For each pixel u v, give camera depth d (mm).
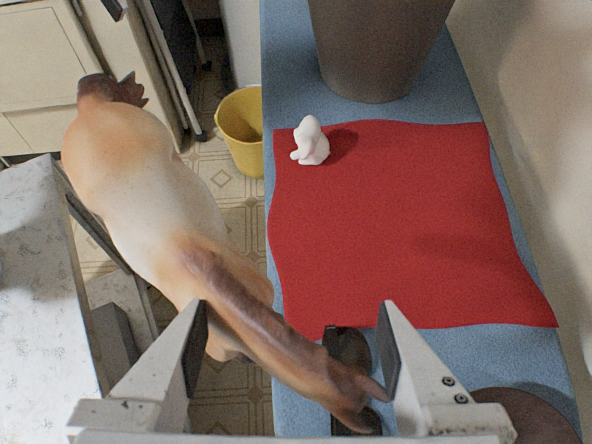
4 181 830
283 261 562
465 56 883
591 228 535
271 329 146
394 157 642
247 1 1366
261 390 1291
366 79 646
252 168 1597
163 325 1391
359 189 615
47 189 819
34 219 786
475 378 488
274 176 628
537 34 617
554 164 608
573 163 563
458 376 489
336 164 637
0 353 663
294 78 726
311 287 544
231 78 1927
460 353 502
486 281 545
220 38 2077
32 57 1190
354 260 562
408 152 646
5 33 1108
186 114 1834
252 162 1555
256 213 1592
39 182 827
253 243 1533
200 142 1758
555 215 614
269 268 562
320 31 614
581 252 558
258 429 1236
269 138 663
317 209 600
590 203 534
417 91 709
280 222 590
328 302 535
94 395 633
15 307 701
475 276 549
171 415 122
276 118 682
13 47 1151
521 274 549
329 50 630
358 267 556
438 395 118
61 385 640
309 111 689
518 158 709
